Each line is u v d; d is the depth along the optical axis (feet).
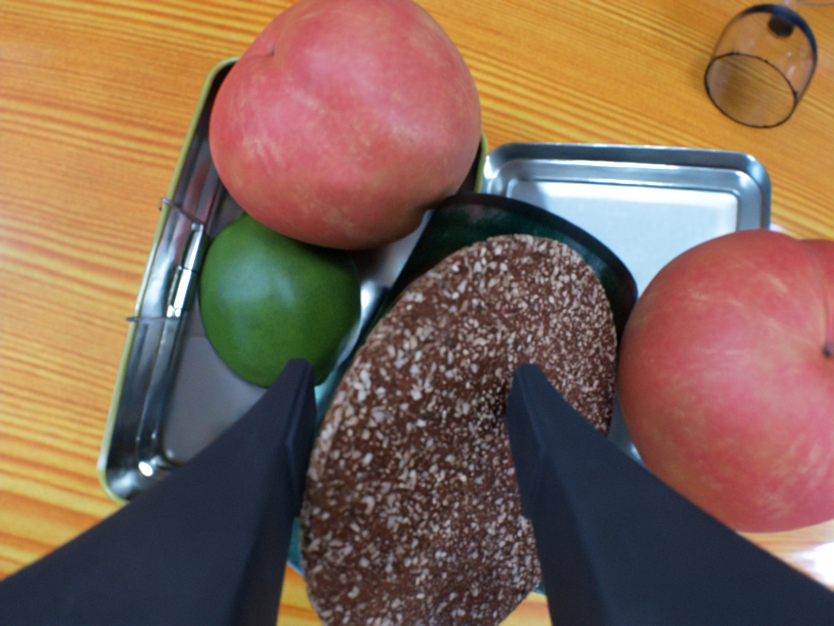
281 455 0.265
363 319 0.813
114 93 0.777
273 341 0.601
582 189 0.767
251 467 0.250
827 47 1.139
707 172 0.693
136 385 0.677
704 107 1.009
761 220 0.650
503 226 0.478
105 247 0.751
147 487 0.682
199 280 0.638
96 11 0.784
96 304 0.739
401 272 0.543
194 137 0.675
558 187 0.782
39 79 0.753
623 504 0.234
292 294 0.593
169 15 0.809
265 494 0.237
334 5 0.450
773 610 0.176
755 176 0.654
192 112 0.800
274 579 0.239
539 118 0.922
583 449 0.270
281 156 0.460
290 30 0.460
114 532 0.205
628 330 0.482
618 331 0.502
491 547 0.398
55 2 0.770
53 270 0.730
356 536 0.299
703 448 0.381
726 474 0.374
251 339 0.602
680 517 0.225
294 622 0.742
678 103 0.995
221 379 0.760
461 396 0.340
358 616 0.314
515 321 0.365
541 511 0.280
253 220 0.621
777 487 0.354
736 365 0.365
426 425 0.323
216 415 0.753
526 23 0.943
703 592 0.187
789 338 0.356
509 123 0.908
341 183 0.475
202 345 0.760
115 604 0.174
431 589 0.358
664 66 1.000
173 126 0.791
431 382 0.319
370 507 0.301
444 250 0.497
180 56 0.806
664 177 0.716
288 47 0.451
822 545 0.959
